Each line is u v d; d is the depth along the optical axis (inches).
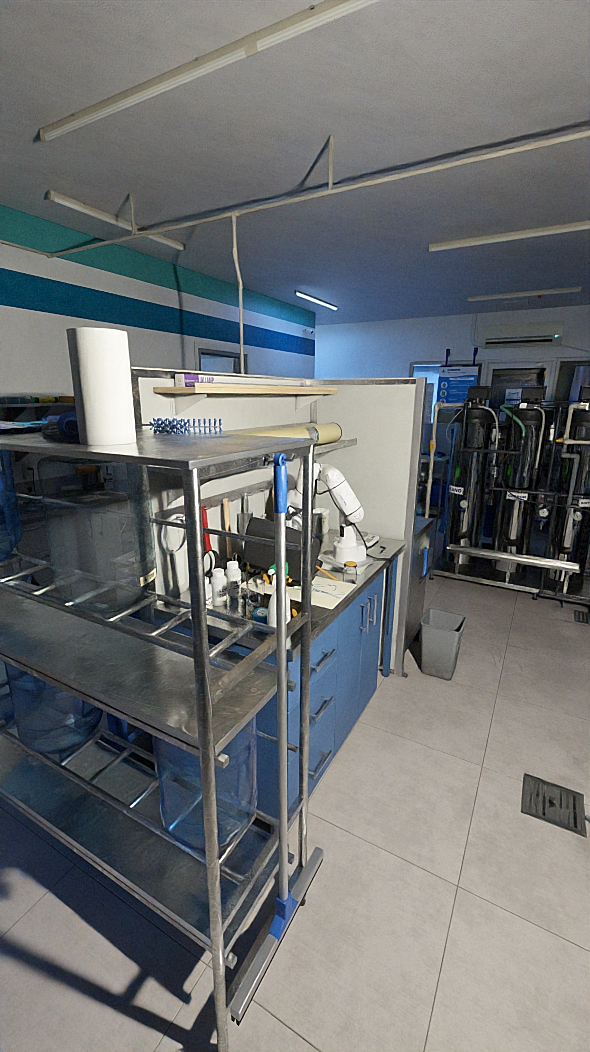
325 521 100.90
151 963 52.78
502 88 74.01
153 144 91.06
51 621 60.10
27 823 69.90
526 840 67.58
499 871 63.16
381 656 108.25
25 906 58.58
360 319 300.89
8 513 71.85
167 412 64.02
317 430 83.09
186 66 68.65
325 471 75.55
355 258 166.40
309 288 213.76
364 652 84.40
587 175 103.04
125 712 43.17
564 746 85.74
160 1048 45.92
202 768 35.24
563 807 73.01
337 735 77.38
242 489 82.30
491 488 146.30
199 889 50.54
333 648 69.94
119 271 154.23
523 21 60.72
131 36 63.55
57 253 130.29
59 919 57.15
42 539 119.53
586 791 76.01
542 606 142.70
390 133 86.92
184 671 49.39
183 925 47.12
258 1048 45.96
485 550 148.53
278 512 36.17
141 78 72.00
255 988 43.32
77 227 136.76
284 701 41.01
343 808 72.68
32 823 69.90
